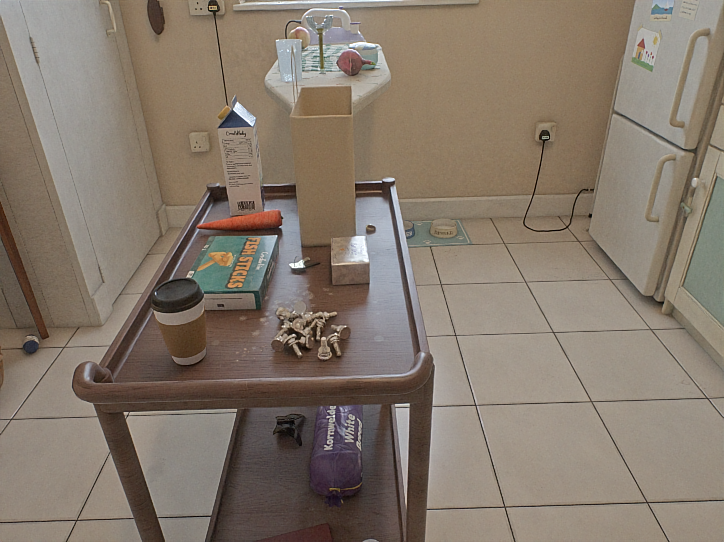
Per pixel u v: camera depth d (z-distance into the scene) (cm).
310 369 70.9
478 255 249.2
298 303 79.6
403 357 72.5
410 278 86.1
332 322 80.0
